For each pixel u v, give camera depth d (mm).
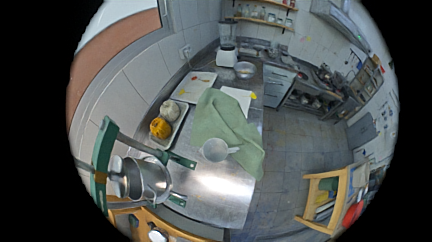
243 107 525
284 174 960
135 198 74
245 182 312
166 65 466
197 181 304
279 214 605
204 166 345
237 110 491
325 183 512
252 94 583
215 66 764
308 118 1472
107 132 58
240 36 1170
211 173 330
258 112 510
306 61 1165
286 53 1062
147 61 317
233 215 219
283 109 1574
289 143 1218
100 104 109
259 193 836
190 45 578
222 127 441
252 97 568
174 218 203
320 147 1127
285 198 748
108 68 125
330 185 421
